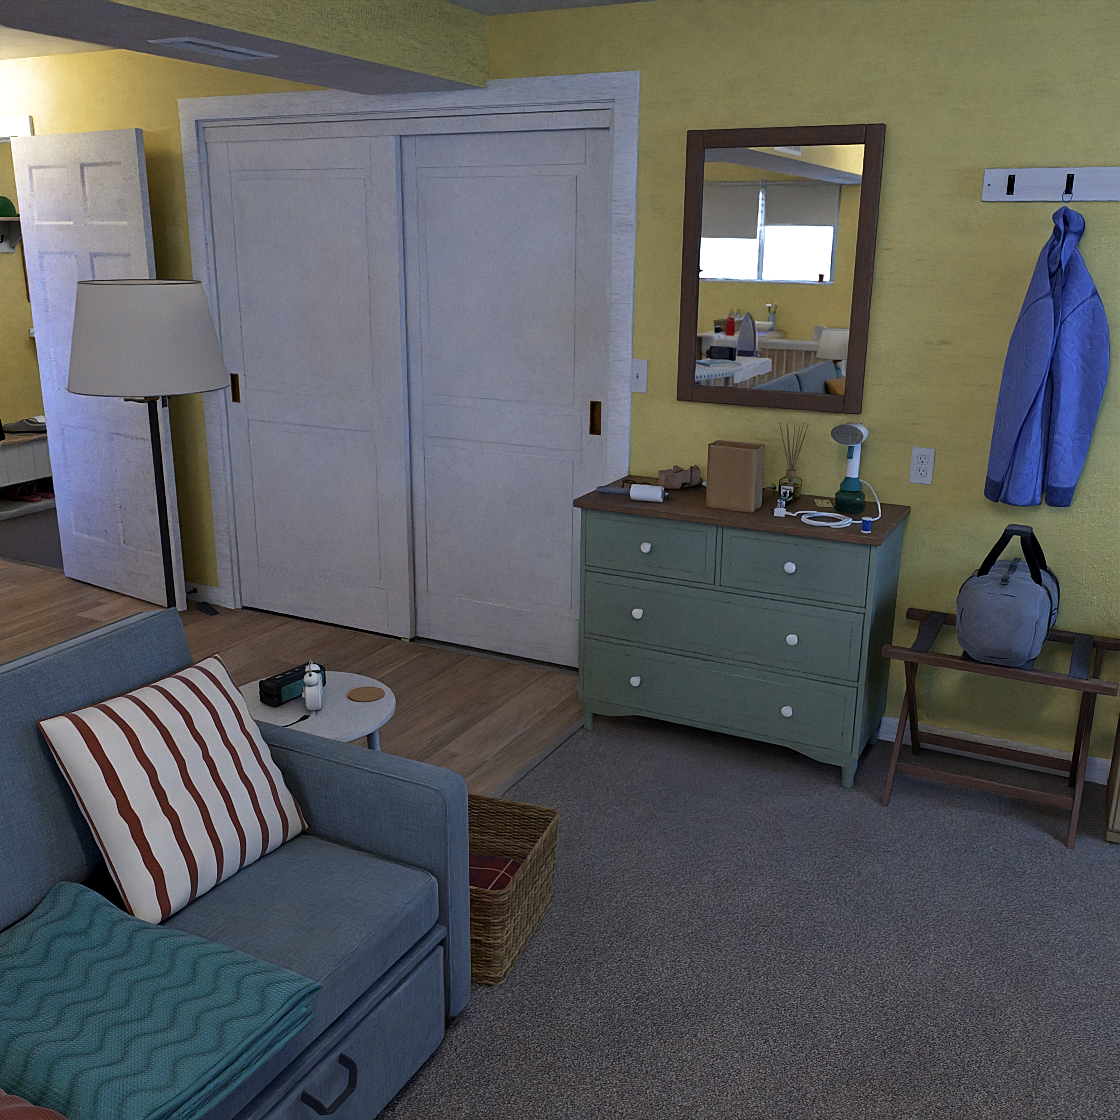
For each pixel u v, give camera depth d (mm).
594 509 3532
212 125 4405
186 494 4984
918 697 3675
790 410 3629
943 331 3354
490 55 3795
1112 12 2960
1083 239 3124
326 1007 1872
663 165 3617
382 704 2779
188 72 4393
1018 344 3180
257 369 4631
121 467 4945
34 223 4895
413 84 3733
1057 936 2705
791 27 3334
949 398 3394
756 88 3424
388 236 4174
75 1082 1534
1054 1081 2239
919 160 3265
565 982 2522
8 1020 1646
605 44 3604
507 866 2770
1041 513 3356
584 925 2731
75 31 2801
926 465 3470
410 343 4300
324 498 4641
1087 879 2948
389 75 3527
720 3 3410
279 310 4501
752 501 3391
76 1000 1710
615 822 3213
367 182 4165
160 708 2081
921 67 3201
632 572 3560
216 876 2053
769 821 3226
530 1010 2430
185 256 4638
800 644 3351
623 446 3918
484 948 2472
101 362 2559
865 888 2898
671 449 3856
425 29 3459
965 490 3441
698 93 3508
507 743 3706
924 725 3681
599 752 3647
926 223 3299
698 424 3787
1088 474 3270
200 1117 1548
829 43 3297
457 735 3762
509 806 2807
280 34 2905
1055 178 3092
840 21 3268
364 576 4649
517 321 4067
